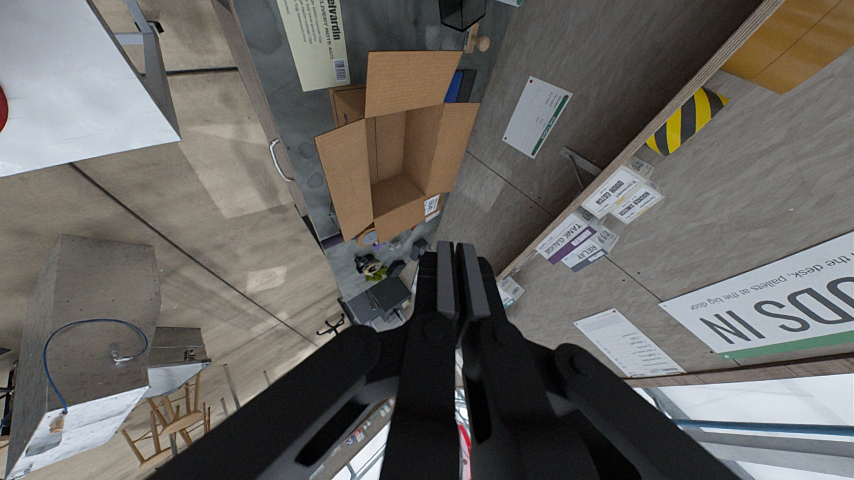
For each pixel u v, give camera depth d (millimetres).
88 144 275
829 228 345
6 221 678
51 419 536
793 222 376
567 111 594
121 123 285
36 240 767
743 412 840
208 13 713
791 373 446
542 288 950
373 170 659
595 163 599
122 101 272
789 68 246
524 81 643
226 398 2967
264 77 345
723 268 483
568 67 548
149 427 2174
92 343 684
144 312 872
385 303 2283
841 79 282
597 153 585
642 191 440
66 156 266
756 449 605
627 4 421
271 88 362
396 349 51
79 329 680
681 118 339
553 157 678
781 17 231
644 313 667
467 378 60
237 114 977
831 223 341
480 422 52
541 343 1115
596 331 828
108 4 561
